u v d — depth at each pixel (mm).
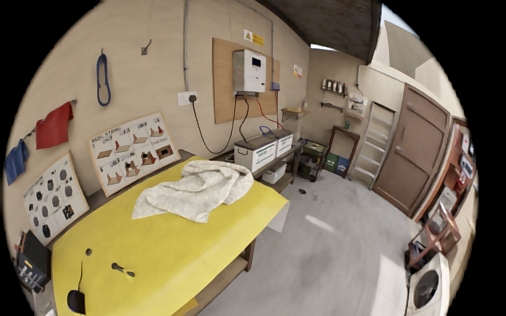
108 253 288
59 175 284
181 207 422
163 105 655
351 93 1507
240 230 401
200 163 567
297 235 1310
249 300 859
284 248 1205
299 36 1209
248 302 847
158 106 635
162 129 659
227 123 1112
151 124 614
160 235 362
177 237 361
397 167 1364
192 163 557
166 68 532
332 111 1951
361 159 1989
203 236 366
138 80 461
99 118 405
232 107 1042
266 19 676
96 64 223
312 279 951
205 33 519
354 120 1753
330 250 1145
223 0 347
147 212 423
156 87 562
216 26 518
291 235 1313
